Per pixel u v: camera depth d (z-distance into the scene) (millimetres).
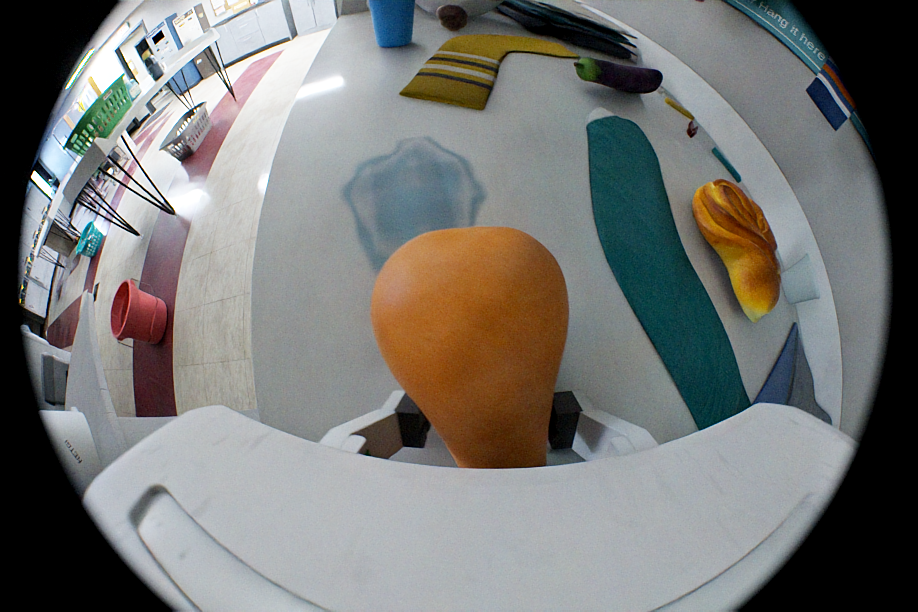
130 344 674
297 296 117
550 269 63
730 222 120
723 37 143
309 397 100
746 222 111
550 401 69
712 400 103
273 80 1647
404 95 184
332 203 138
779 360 115
